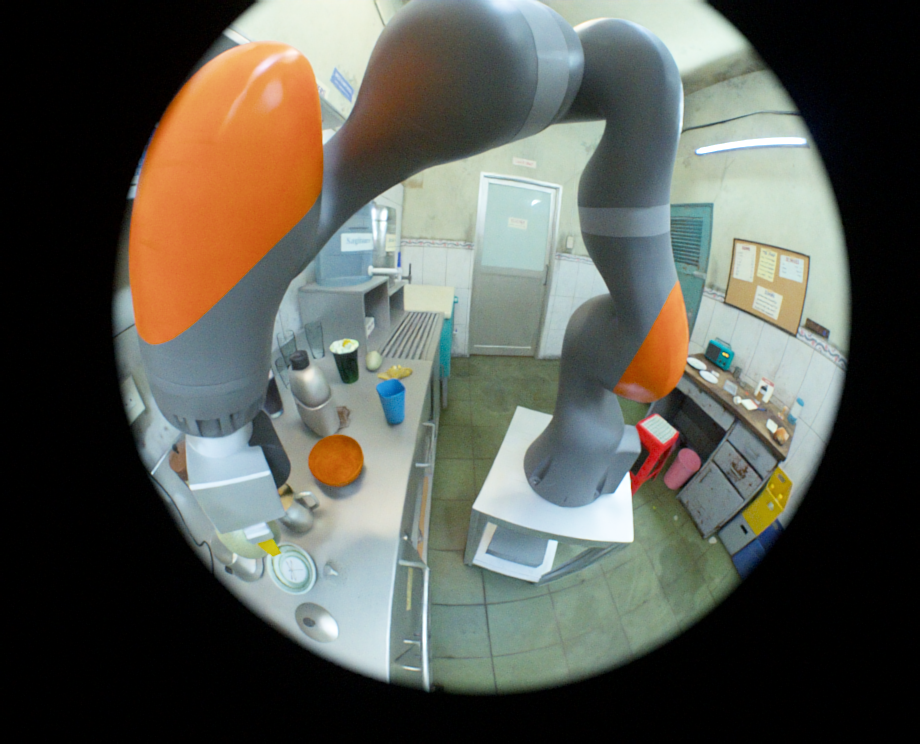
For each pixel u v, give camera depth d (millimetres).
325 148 121
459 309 2329
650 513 685
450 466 1154
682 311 214
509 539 576
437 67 64
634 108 122
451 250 2139
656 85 90
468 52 57
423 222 2030
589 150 1890
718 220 962
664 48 56
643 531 590
